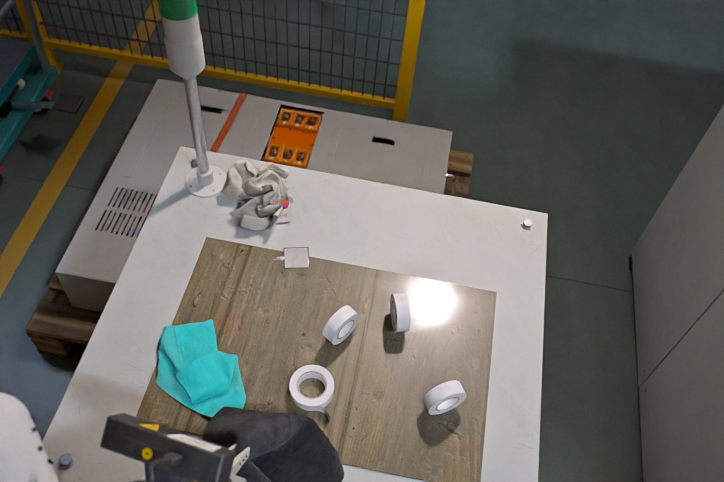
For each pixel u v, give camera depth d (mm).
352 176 2223
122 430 660
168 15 928
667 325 2056
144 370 1010
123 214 2074
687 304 1945
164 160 2206
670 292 2079
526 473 963
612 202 2669
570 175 2734
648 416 2070
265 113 2357
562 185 2701
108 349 1025
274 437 871
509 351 1070
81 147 2640
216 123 2315
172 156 2218
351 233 1178
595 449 2097
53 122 2704
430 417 997
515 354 1068
